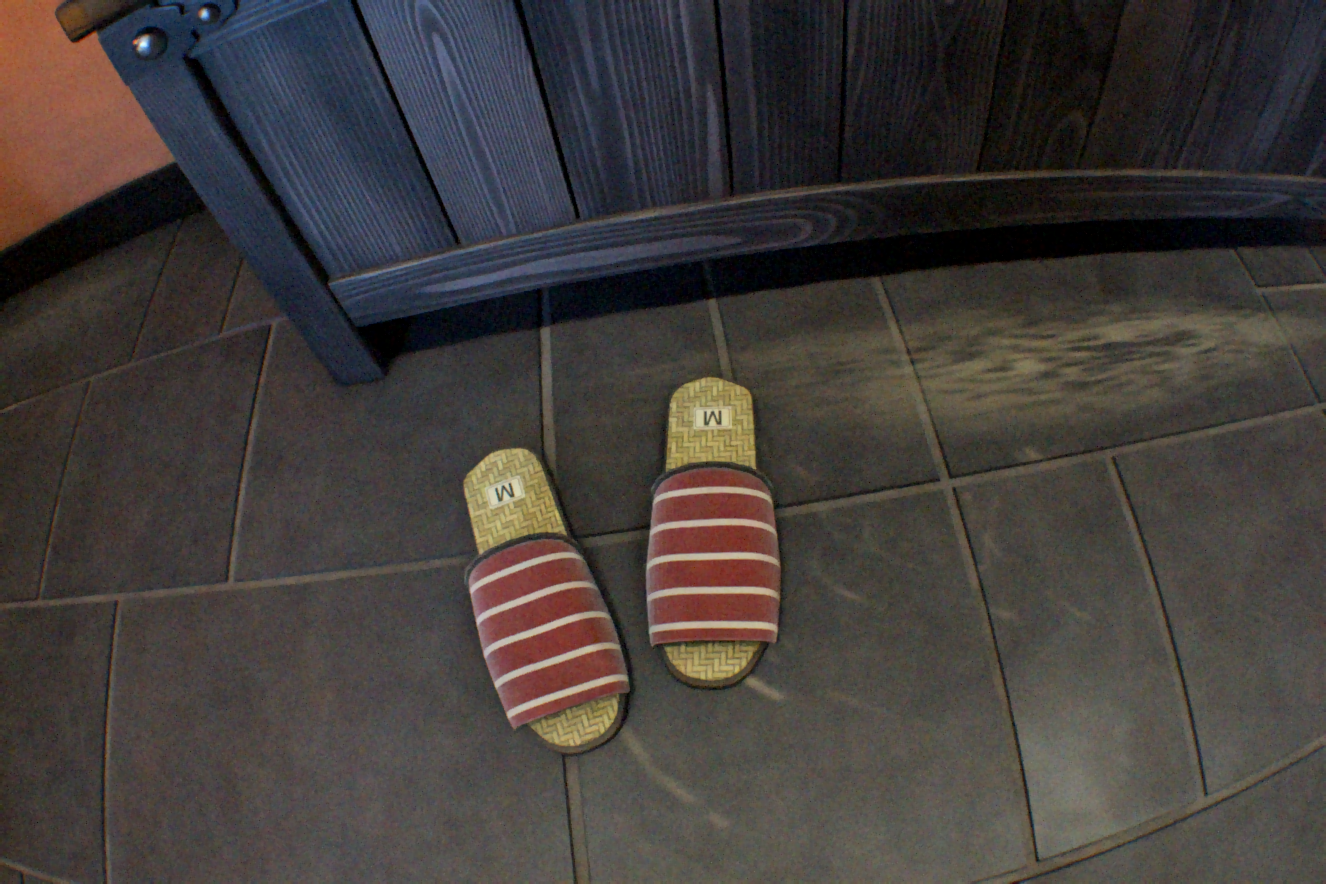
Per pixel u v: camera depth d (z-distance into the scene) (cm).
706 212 53.9
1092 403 55.8
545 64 41.9
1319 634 42.2
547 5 38.2
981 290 62.7
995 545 51.5
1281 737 39.3
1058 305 61.0
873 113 47.2
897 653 48.9
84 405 72.9
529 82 42.9
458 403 63.8
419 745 49.8
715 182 52.2
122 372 73.7
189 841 46.9
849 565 52.5
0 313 88.5
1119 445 53.8
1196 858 36.9
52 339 80.6
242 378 69.4
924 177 52.6
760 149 49.8
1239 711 41.4
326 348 61.3
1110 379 56.7
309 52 37.8
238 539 60.5
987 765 44.0
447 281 57.1
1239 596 45.6
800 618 51.1
